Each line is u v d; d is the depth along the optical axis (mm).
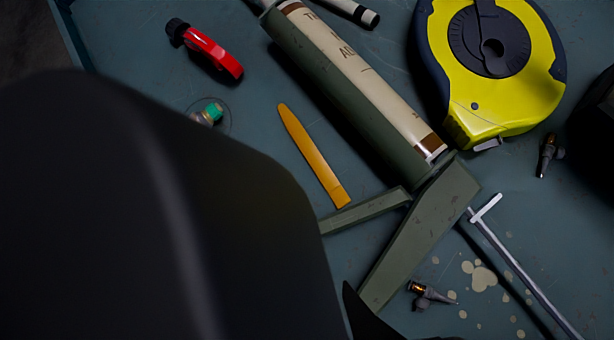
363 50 374
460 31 314
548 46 295
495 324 282
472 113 295
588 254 279
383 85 307
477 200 314
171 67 417
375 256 319
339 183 339
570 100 317
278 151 363
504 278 291
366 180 339
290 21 333
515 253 294
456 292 297
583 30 332
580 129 308
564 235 288
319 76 324
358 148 348
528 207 302
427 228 283
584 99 301
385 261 289
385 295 284
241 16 416
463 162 325
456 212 277
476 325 285
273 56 392
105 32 460
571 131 310
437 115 334
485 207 273
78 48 431
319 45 323
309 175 351
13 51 1714
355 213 305
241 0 423
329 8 395
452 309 293
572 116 301
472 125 292
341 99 314
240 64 398
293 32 332
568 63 327
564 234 289
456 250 306
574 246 284
